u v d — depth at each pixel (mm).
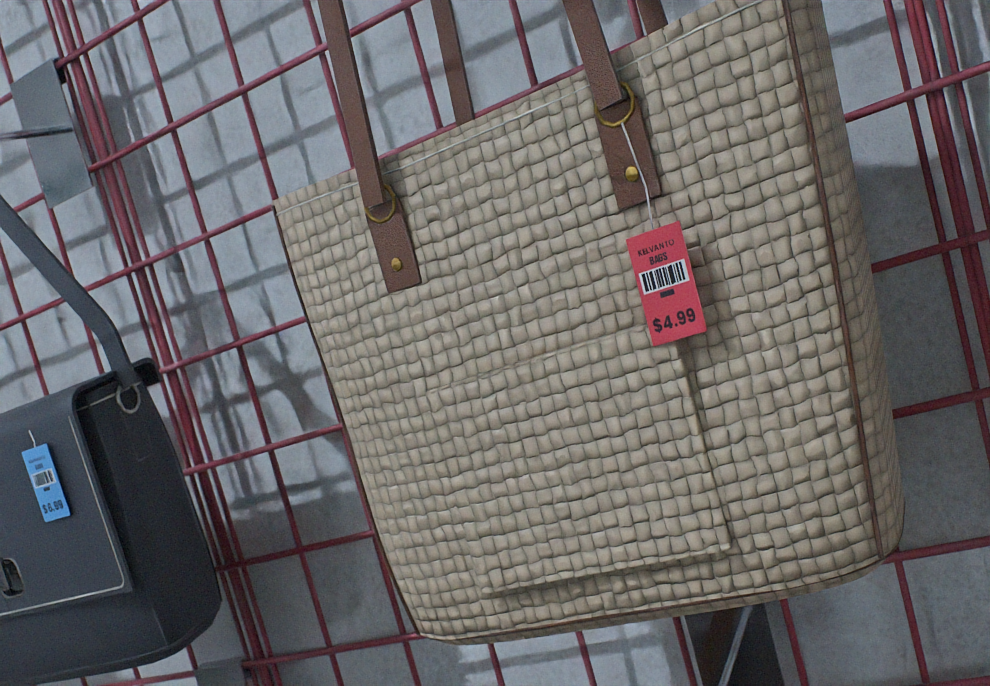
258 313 818
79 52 791
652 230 440
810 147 428
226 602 900
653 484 467
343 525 827
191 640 700
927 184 560
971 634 632
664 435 460
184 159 779
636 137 443
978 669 635
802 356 437
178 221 833
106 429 670
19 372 953
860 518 447
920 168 590
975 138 574
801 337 436
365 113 494
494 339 494
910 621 614
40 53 860
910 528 635
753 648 651
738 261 439
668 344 450
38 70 807
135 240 818
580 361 470
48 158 823
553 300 479
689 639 715
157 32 803
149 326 871
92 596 675
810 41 429
